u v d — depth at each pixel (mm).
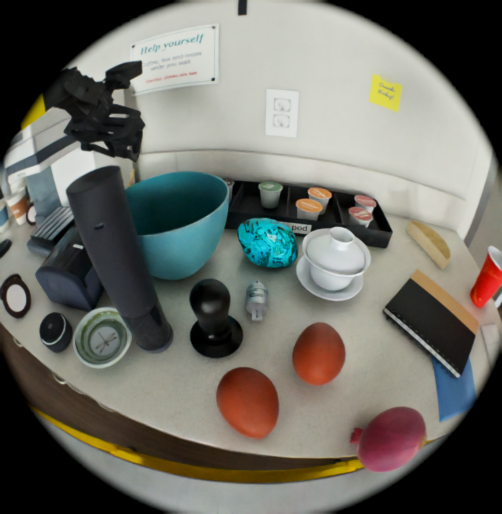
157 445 801
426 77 301
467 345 239
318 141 496
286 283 371
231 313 329
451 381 215
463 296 335
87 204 141
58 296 299
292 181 551
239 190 519
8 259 396
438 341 257
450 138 379
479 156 364
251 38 351
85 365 246
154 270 305
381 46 292
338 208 475
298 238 454
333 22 283
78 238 322
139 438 811
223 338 267
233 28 335
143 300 222
